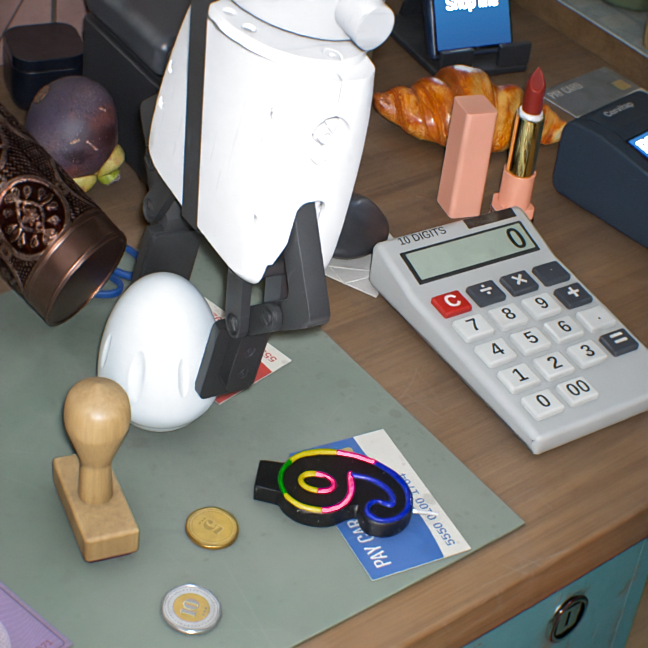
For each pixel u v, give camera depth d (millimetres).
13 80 932
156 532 667
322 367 778
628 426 774
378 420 750
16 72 926
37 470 688
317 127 613
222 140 631
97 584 637
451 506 706
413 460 729
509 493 721
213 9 601
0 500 669
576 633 782
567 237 914
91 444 625
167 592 636
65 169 853
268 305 650
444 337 788
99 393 624
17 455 694
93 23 904
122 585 639
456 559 679
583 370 782
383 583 661
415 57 1075
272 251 632
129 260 831
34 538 653
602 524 712
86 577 639
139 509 677
